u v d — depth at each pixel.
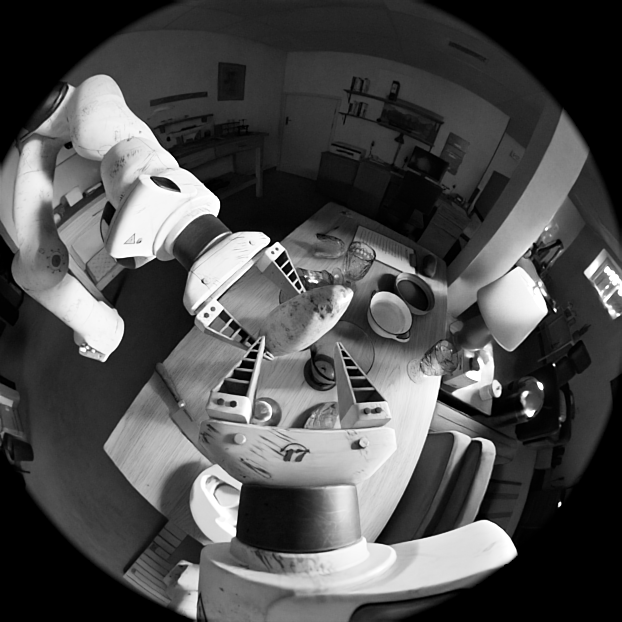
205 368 0.432
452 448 0.322
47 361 0.741
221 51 0.716
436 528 0.181
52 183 0.114
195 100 1.080
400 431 0.392
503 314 0.432
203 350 0.456
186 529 0.190
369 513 0.266
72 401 0.697
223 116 1.513
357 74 1.245
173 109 0.984
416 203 1.557
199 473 0.289
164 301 1.335
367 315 0.554
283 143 2.611
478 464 0.243
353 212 0.934
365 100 1.535
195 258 0.151
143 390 0.365
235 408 0.093
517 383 0.714
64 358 0.841
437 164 1.626
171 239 0.144
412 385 0.465
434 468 0.321
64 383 0.735
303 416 0.402
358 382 0.127
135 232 0.102
